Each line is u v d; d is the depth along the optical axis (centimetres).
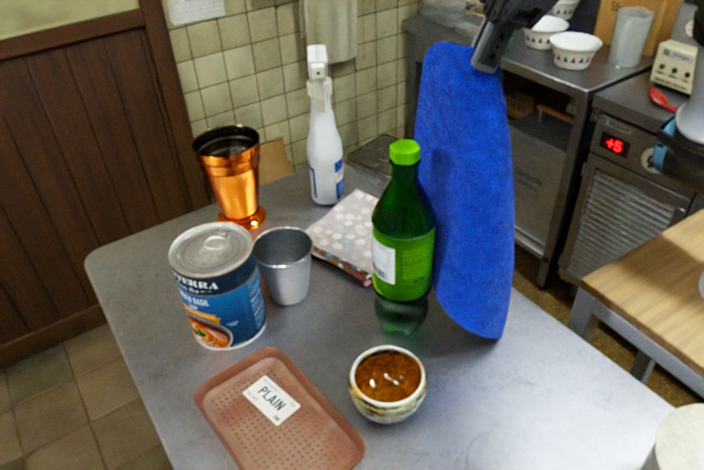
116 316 65.3
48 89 147.4
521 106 215.6
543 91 212.6
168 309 65.9
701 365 61.4
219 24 165.6
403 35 208.0
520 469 48.3
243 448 50.9
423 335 61.1
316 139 75.7
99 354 184.5
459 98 47.1
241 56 175.1
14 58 138.9
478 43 43.7
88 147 161.8
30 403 169.6
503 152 48.1
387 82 215.4
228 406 54.6
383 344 60.4
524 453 49.5
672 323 66.5
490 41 42.6
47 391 173.3
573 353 58.2
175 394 56.2
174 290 68.5
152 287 69.1
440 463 49.1
